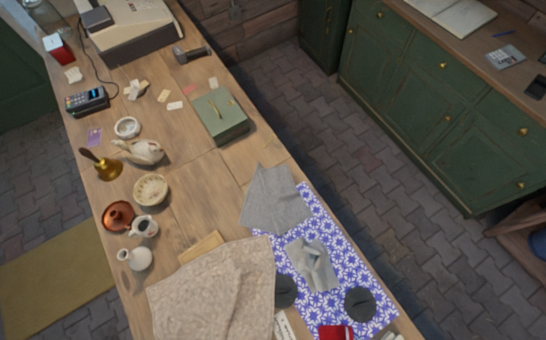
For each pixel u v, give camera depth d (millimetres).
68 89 1195
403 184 1934
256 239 881
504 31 1299
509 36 1283
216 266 824
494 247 1728
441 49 1336
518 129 1208
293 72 2423
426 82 1518
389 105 1896
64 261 1763
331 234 885
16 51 1857
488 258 1701
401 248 1745
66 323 1615
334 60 2222
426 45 1397
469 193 1656
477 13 1331
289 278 814
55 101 2264
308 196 943
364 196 1903
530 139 1185
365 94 2074
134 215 934
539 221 1375
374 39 1704
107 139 1073
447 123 1534
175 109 1126
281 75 2412
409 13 1374
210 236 868
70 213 1915
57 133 2218
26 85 2056
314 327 772
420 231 1789
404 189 1917
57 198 1969
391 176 1967
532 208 1728
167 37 1257
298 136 2132
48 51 1181
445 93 1445
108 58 1184
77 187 2003
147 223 901
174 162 1018
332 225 897
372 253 1738
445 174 1764
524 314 1562
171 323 760
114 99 1161
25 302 1664
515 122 1204
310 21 2158
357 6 1676
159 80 1199
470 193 1649
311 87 2340
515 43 1262
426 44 1394
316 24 2108
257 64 2478
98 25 1075
